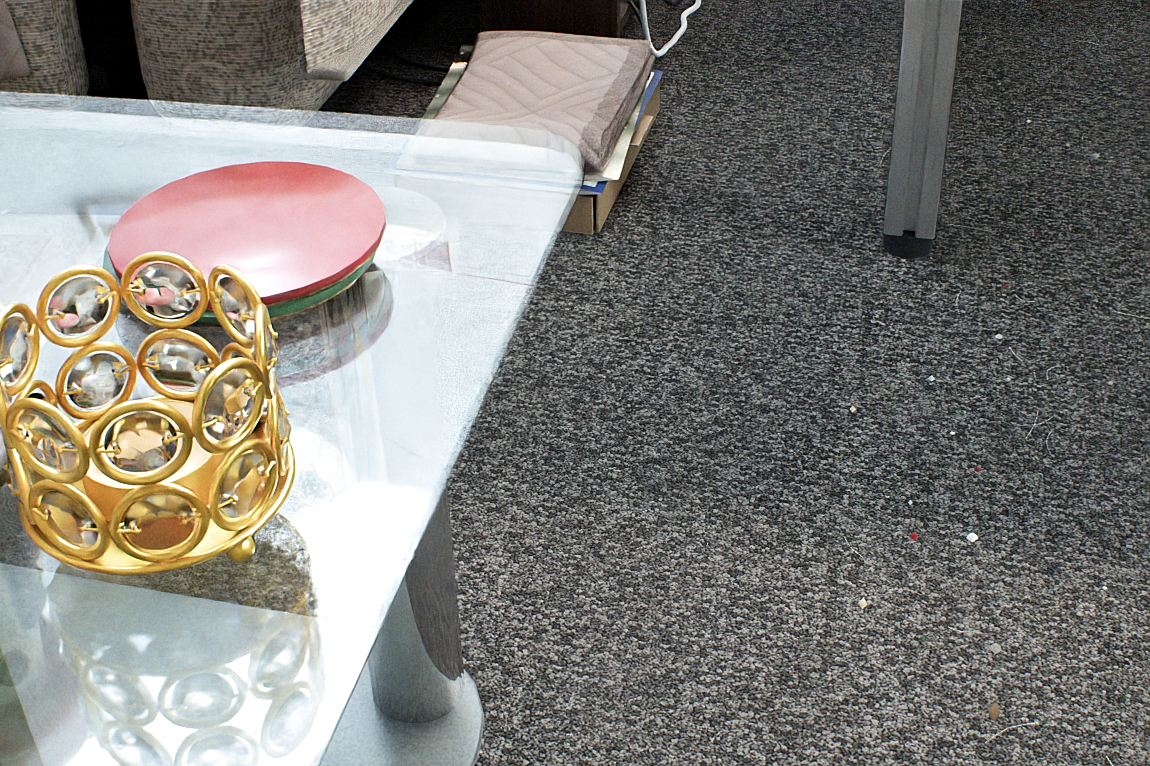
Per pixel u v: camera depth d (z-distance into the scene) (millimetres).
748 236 1305
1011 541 987
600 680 899
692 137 1455
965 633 921
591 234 1312
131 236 514
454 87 1414
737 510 1019
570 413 1109
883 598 948
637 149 1424
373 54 1630
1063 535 990
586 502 1029
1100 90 1535
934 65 1169
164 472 365
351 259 497
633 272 1261
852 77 1561
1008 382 1128
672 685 894
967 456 1059
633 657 913
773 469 1053
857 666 902
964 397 1114
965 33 1653
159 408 354
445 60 1611
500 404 1120
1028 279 1243
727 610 944
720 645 920
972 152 1424
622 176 1375
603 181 1298
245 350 412
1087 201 1347
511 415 1109
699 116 1491
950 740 853
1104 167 1399
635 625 935
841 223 1320
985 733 856
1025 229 1308
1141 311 1202
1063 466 1047
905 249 1267
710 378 1140
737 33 1655
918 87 1183
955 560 974
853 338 1179
